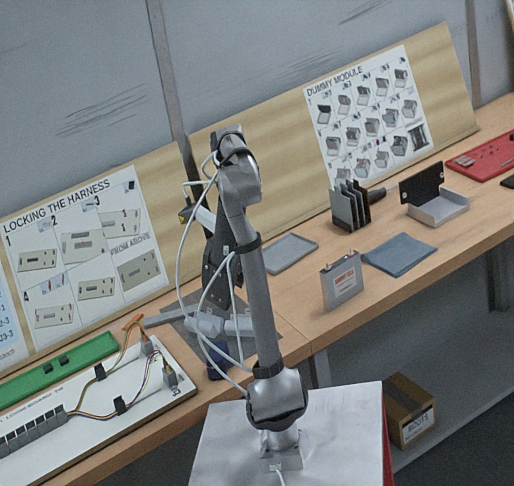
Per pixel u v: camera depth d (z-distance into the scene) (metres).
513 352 2.980
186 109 2.483
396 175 2.691
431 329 3.155
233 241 1.775
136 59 2.377
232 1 2.483
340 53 2.704
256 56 2.559
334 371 2.968
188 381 1.941
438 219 2.345
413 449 2.682
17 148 2.266
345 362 2.984
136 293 2.361
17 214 2.268
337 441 1.638
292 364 1.982
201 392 1.922
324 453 1.617
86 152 2.362
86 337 2.281
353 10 2.694
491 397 2.803
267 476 1.602
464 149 2.734
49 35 2.245
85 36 2.293
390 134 2.716
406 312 3.076
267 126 2.563
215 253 1.798
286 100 2.595
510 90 3.097
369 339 3.016
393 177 2.683
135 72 2.383
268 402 1.579
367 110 2.695
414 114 2.757
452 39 2.915
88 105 2.337
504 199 2.365
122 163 2.421
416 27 2.829
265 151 2.551
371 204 2.553
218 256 1.796
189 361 2.048
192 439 2.736
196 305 2.257
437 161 2.705
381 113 2.712
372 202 2.550
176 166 2.444
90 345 2.231
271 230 2.531
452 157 2.703
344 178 2.638
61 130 2.315
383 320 3.030
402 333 3.088
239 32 2.515
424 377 2.984
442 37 2.831
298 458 1.587
